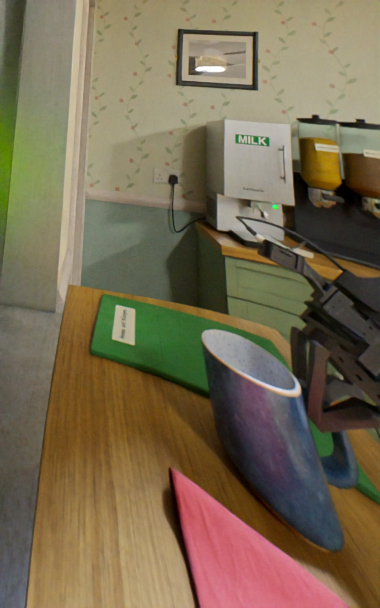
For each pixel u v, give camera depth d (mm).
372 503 628
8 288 860
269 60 2342
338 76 2282
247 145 1932
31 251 865
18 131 911
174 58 2419
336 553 556
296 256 621
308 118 2047
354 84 2267
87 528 484
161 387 663
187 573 483
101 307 867
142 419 600
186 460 567
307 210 2115
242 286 1766
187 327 832
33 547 468
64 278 950
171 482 533
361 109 2244
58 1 948
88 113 2280
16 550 463
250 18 2395
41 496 498
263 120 2295
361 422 563
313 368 576
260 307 1742
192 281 2216
